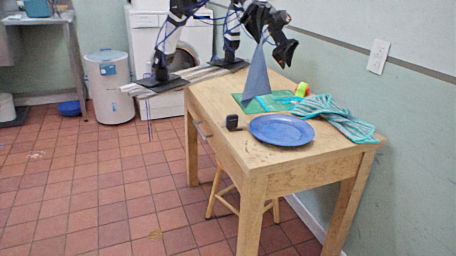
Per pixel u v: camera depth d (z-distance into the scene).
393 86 0.977
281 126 1.048
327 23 1.229
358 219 1.230
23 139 2.280
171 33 1.163
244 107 1.110
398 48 0.938
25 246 1.409
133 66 2.581
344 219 1.200
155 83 1.304
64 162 2.032
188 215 1.638
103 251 1.404
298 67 1.475
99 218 1.590
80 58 2.768
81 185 1.825
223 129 1.022
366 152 1.035
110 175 1.926
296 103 1.245
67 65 2.815
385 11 0.961
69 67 2.830
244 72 1.614
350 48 1.131
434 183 0.891
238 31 1.554
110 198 1.733
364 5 1.037
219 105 1.203
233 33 1.540
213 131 1.171
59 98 2.916
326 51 1.262
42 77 2.780
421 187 0.935
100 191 1.783
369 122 1.098
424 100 0.883
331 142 0.970
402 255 1.043
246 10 0.927
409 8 0.882
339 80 1.215
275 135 0.988
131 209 1.661
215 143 1.169
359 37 1.081
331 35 1.218
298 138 0.975
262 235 1.531
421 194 0.938
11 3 2.411
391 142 1.018
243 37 2.029
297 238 1.521
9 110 2.458
